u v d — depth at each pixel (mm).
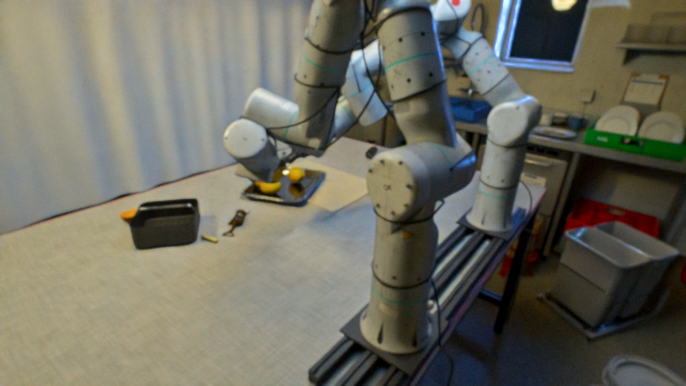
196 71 1557
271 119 846
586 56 2648
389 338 751
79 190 1332
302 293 964
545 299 2246
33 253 1086
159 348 787
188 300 925
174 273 1022
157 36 1388
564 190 2468
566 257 2105
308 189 1566
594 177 2858
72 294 931
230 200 1454
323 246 1173
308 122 815
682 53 2333
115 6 1251
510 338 2003
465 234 1267
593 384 1755
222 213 1353
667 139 2161
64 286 957
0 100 1092
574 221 2506
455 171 648
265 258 1103
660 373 1529
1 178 1137
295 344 809
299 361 769
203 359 765
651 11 2361
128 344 794
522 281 2467
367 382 729
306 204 1444
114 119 1360
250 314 888
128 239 1172
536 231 2343
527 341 1987
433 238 668
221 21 1575
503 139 1107
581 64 2682
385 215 643
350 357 783
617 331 2052
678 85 2392
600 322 2014
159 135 1514
